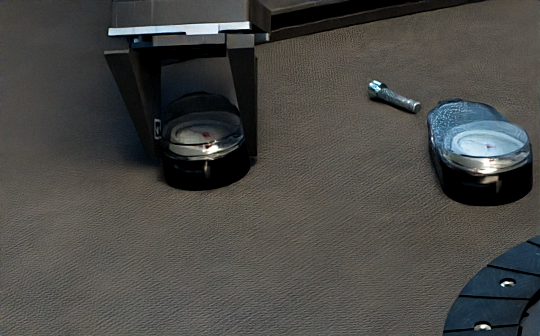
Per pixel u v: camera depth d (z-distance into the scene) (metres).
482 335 0.667
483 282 0.712
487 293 0.702
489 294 0.701
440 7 1.154
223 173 0.876
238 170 0.884
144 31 0.838
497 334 0.667
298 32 1.122
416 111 0.953
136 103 0.873
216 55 0.888
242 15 0.824
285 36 1.120
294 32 1.121
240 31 0.848
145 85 0.878
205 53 0.876
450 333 0.672
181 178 0.878
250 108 0.863
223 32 0.837
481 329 0.679
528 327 0.677
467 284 0.712
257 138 0.902
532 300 0.696
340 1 1.104
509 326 0.674
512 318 0.678
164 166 0.888
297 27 1.119
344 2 1.121
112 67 0.852
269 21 0.885
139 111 0.878
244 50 0.827
